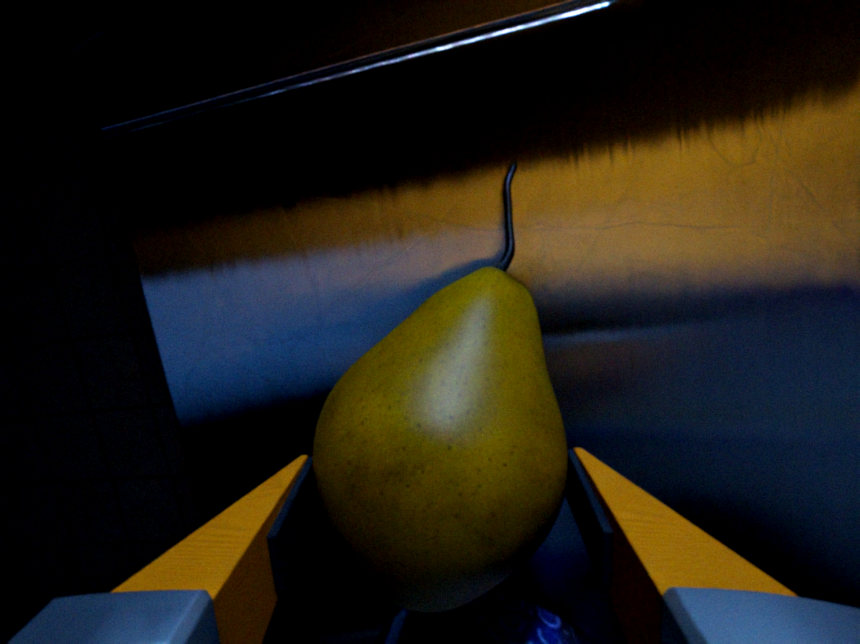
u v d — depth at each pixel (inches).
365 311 6.24
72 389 54.53
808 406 5.30
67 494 57.98
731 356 5.36
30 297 53.16
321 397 6.64
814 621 2.62
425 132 5.62
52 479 58.04
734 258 5.16
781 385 5.31
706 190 5.09
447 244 5.82
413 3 5.36
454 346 4.36
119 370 52.47
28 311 53.62
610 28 4.99
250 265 6.47
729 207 5.07
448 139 5.57
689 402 5.56
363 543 4.23
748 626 2.56
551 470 4.17
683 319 5.40
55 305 52.65
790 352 5.23
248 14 5.80
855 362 5.12
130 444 54.25
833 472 5.39
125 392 52.90
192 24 5.98
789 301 5.13
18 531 60.71
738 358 5.35
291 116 5.94
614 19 4.97
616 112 5.13
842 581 5.61
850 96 4.72
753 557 5.76
